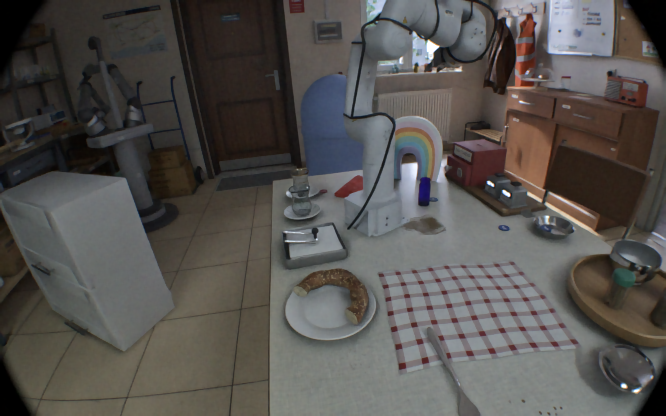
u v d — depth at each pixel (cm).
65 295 144.8
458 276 63.2
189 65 313.8
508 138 285.6
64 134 234.4
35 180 149.4
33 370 128.2
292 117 346.7
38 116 245.5
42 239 125.4
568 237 72.4
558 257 65.8
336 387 43.7
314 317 55.3
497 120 354.5
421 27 67.7
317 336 50.2
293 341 51.7
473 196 96.7
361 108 81.0
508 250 70.0
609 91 192.2
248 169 383.0
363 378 44.7
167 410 114.7
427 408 39.7
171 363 135.4
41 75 235.8
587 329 47.7
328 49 323.3
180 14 293.3
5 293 152.0
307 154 200.7
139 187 252.9
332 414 40.1
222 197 307.8
